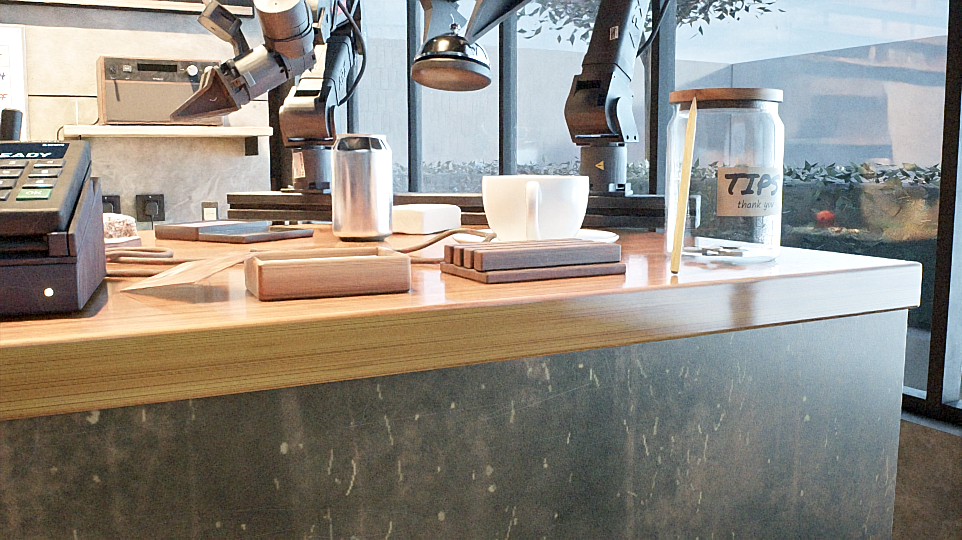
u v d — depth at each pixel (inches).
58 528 16.81
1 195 18.16
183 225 37.70
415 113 179.60
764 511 26.24
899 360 28.53
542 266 24.08
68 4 95.44
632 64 43.57
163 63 94.72
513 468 21.72
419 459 20.44
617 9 43.30
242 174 107.50
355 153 34.72
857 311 26.52
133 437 17.31
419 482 20.51
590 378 22.53
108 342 16.45
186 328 17.16
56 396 16.11
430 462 20.59
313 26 44.61
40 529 16.65
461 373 20.71
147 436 17.44
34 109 95.68
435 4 36.24
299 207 48.24
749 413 25.44
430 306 19.67
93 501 17.07
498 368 21.18
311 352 18.40
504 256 23.46
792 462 26.59
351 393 19.44
